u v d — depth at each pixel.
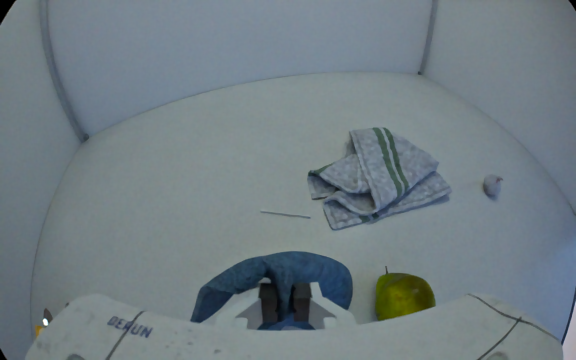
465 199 0.312
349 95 0.604
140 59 0.455
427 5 0.610
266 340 0.055
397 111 0.544
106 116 0.513
